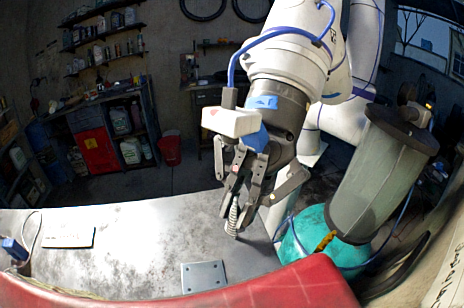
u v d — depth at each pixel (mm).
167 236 246
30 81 993
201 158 1958
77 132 1289
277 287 62
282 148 181
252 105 175
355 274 396
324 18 138
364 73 398
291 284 63
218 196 320
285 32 114
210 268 207
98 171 1595
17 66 630
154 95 1887
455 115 999
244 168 204
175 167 1859
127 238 232
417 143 186
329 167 1893
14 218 166
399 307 100
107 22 1164
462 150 451
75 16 813
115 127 1451
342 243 470
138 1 1117
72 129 1228
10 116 709
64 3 693
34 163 1224
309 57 146
